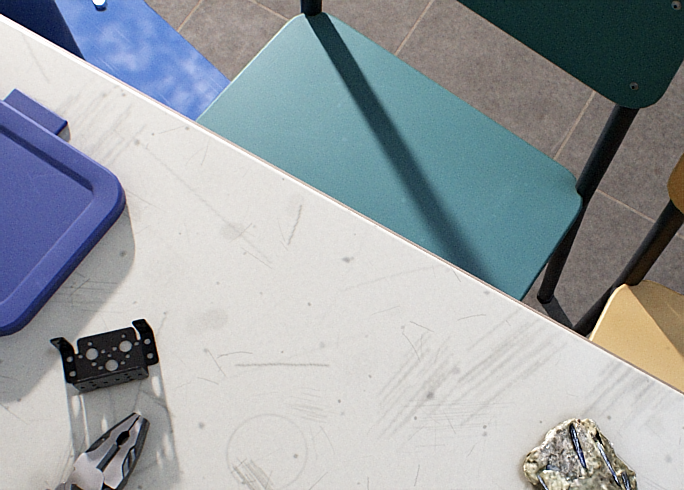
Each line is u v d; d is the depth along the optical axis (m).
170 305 0.658
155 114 0.693
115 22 1.499
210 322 0.658
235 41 1.530
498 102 1.561
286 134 1.012
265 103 1.018
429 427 0.658
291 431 0.646
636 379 0.686
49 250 0.647
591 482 0.649
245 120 1.010
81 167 0.663
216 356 0.653
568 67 0.864
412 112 1.037
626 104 0.861
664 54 0.792
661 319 1.011
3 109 0.667
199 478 0.630
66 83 0.690
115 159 0.680
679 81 1.613
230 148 0.693
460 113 1.044
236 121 1.009
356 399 0.657
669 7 0.753
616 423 0.676
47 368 0.637
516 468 0.658
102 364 0.640
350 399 0.656
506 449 0.661
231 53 1.524
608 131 0.925
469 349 0.676
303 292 0.672
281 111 1.018
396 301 0.679
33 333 0.641
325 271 0.678
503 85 1.570
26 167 0.660
